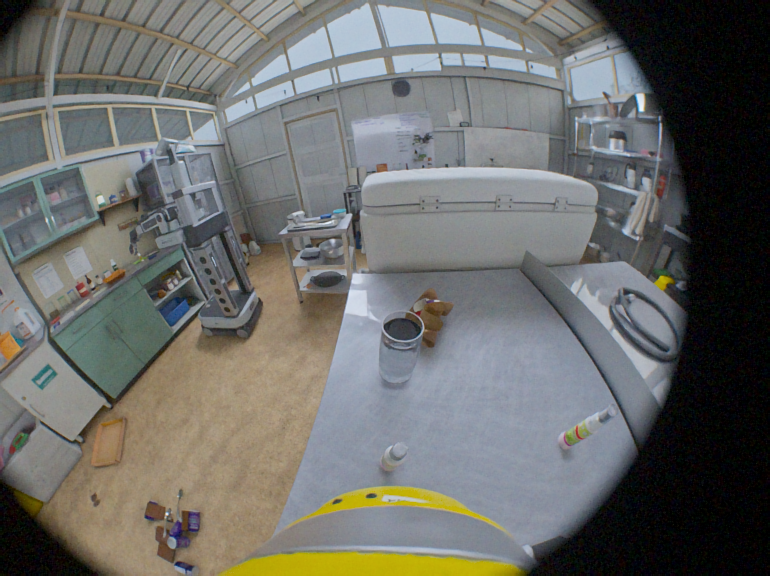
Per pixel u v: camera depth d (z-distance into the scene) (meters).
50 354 0.591
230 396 1.137
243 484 0.608
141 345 1.336
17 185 0.435
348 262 1.601
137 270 1.376
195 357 1.505
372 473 0.173
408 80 1.896
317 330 1.611
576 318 0.203
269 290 2.334
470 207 0.466
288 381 1.210
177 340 1.737
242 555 0.263
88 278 1.158
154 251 1.843
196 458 0.721
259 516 0.456
